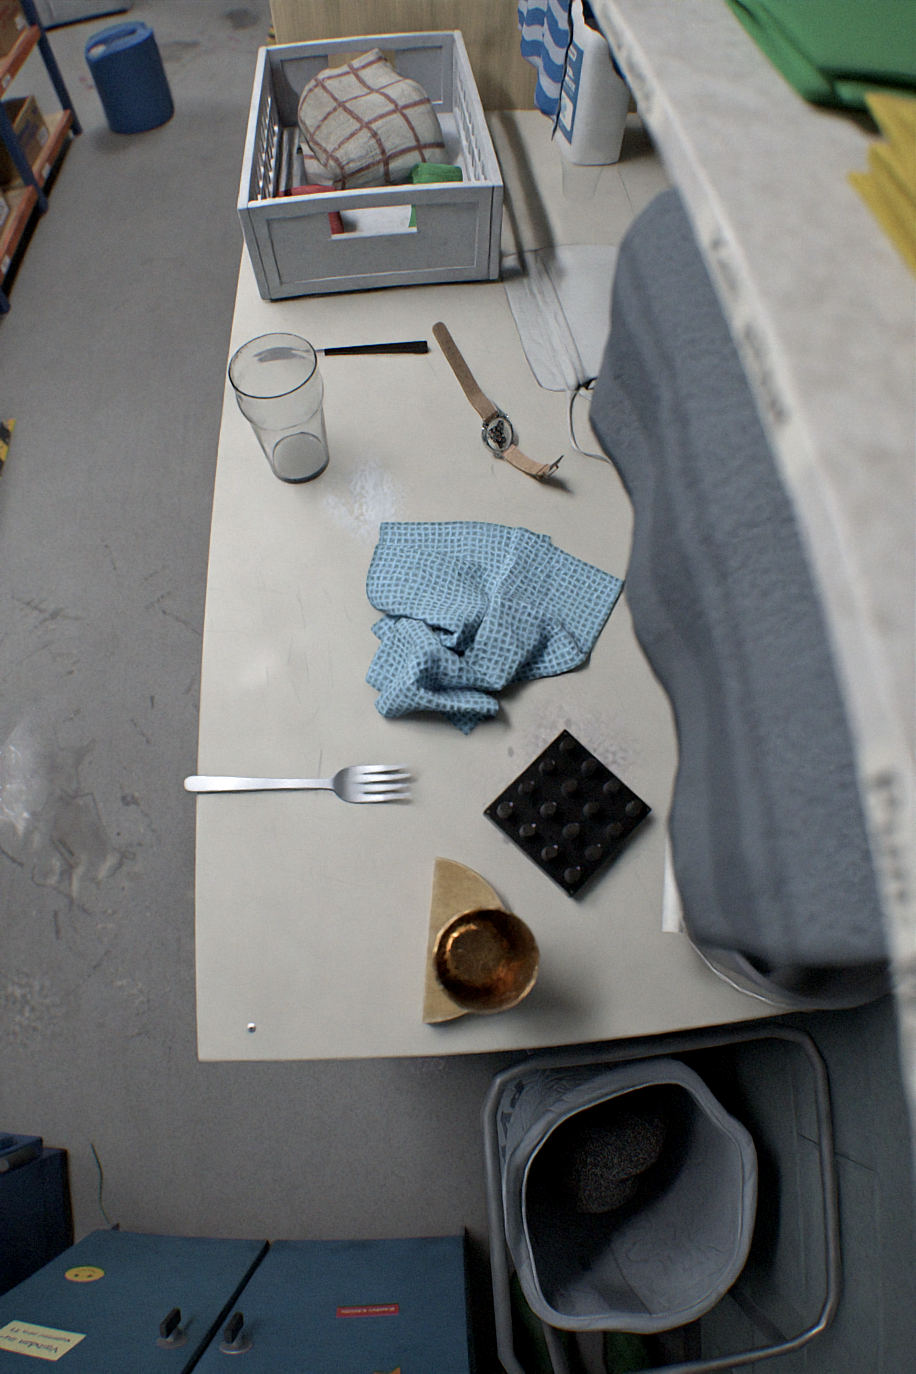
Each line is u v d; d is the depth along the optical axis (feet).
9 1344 2.224
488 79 3.344
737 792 0.856
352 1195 4.157
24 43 6.284
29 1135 3.968
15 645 5.469
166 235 7.169
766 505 0.811
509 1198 2.292
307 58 2.987
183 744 5.201
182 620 5.542
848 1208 2.123
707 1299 2.102
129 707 5.296
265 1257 3.501
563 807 2.103
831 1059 2.356
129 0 9.540
